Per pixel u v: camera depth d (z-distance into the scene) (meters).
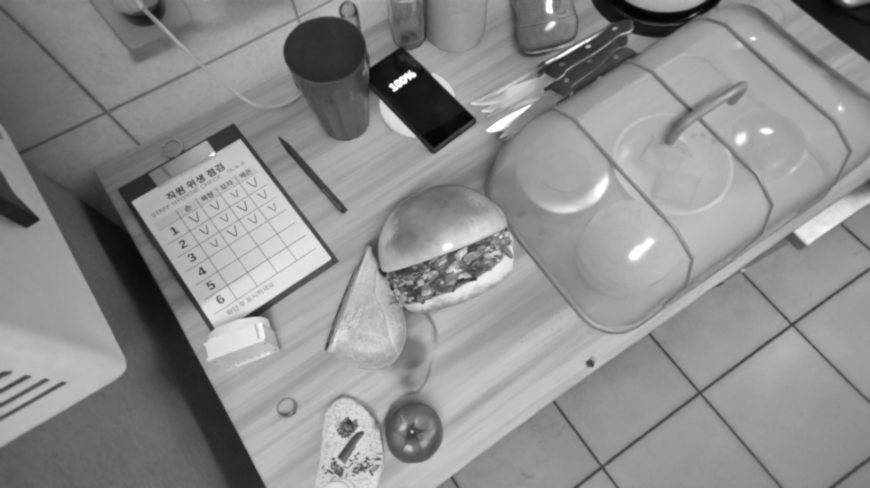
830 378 1.315
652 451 1.262
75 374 0.233
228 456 0.640
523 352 0.597
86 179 0.697
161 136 0.695
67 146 0.643
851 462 1.254
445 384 0.586
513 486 1.238
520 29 0.688
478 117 0.702
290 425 0.574
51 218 0.283
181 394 0.620
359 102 0.626
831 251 1.423
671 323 1.362
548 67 0.697
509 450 1.264
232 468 0.629
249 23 0.647
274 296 0.619
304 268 0.629
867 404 1.295
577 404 1.297
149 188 0.667
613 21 0.741
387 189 0.668
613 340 0.601
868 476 1.245
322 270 0.629
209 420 0.652
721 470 1.248
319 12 0.693
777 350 1.338
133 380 0.529
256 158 0.680
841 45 0.729
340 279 0.628
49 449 0.359
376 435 0.551
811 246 1.428
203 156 0.673
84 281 0.272
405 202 0.526
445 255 0.493
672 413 1.290
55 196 0.639
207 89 0.689
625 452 1.261
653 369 1.324
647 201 0.518
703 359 1.332
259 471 0.560
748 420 1.284
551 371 0.590
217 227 0.648
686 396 1.303
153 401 0.542
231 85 0.706
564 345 0.600
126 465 0.429
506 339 0.602
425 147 0.687
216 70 0.674
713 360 1.331
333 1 0.692
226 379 0.591
